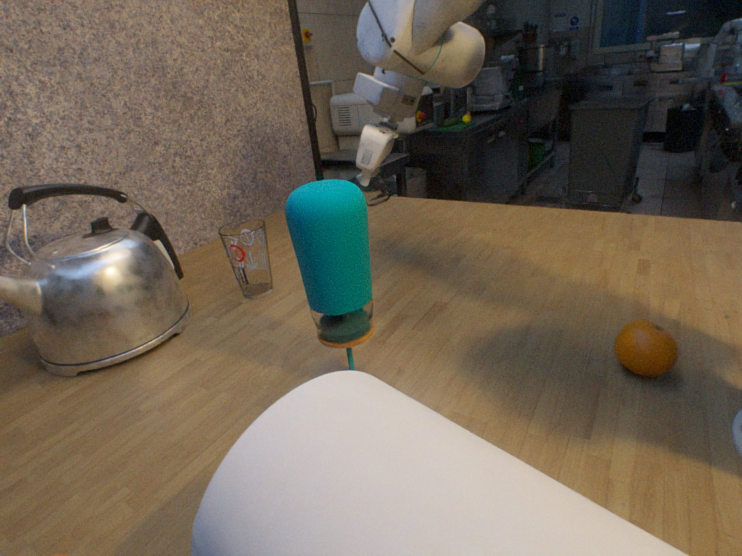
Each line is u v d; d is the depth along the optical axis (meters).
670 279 0.734
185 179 1.077
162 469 0.476
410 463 0.235
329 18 2.476
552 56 4.697
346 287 0.495
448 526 0.200
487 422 0.490
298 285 0.866
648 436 0.448
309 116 1.407
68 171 0.852
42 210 0.824
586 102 3.347
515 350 0.604
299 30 1.305
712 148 3.186
